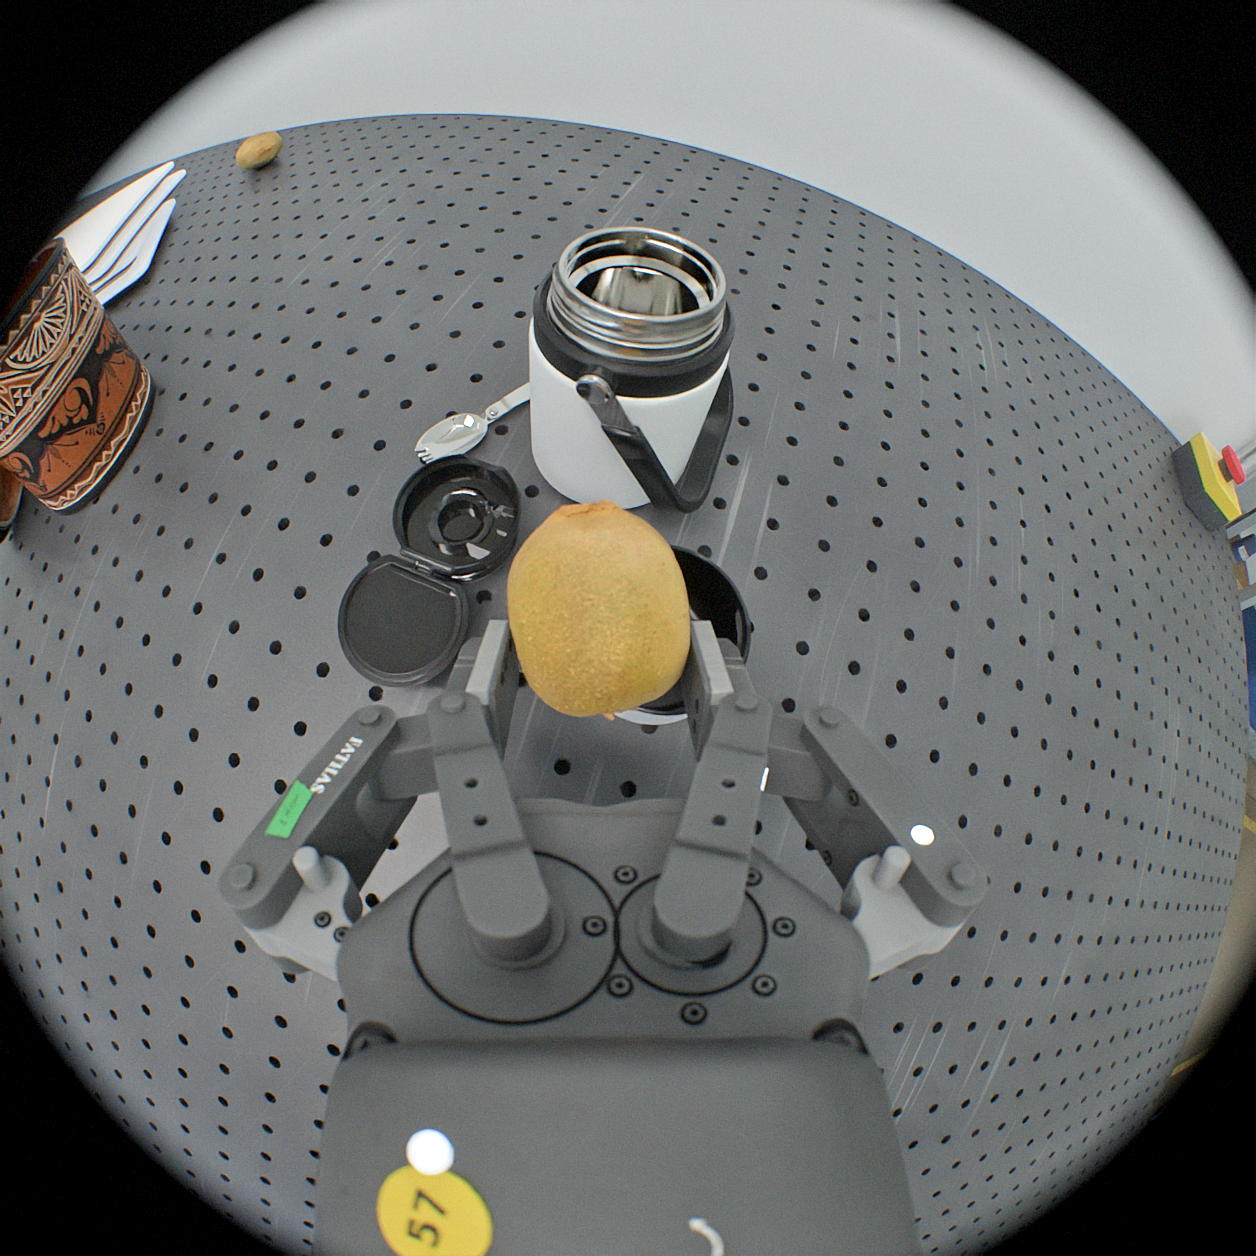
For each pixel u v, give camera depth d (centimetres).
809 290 29.3
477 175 29.6
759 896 8.1
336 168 29.3
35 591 17.6
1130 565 28.0
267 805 17.9
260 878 7.3
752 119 29.8
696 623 15.7
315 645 19.9
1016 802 22.0
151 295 23.9
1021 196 25.6
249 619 19.7
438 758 9.7
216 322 23.6
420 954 6.8
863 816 9.8
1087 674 24.7
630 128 33.5
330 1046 15.7
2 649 16.2
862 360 28.0
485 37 24.2
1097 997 19.4
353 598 18.5
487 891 7.1
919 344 29.6
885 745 21.9
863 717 22.1
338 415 22.7
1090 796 22.7
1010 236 29.9
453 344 24.6
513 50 25.8
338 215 27.2
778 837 20.3
